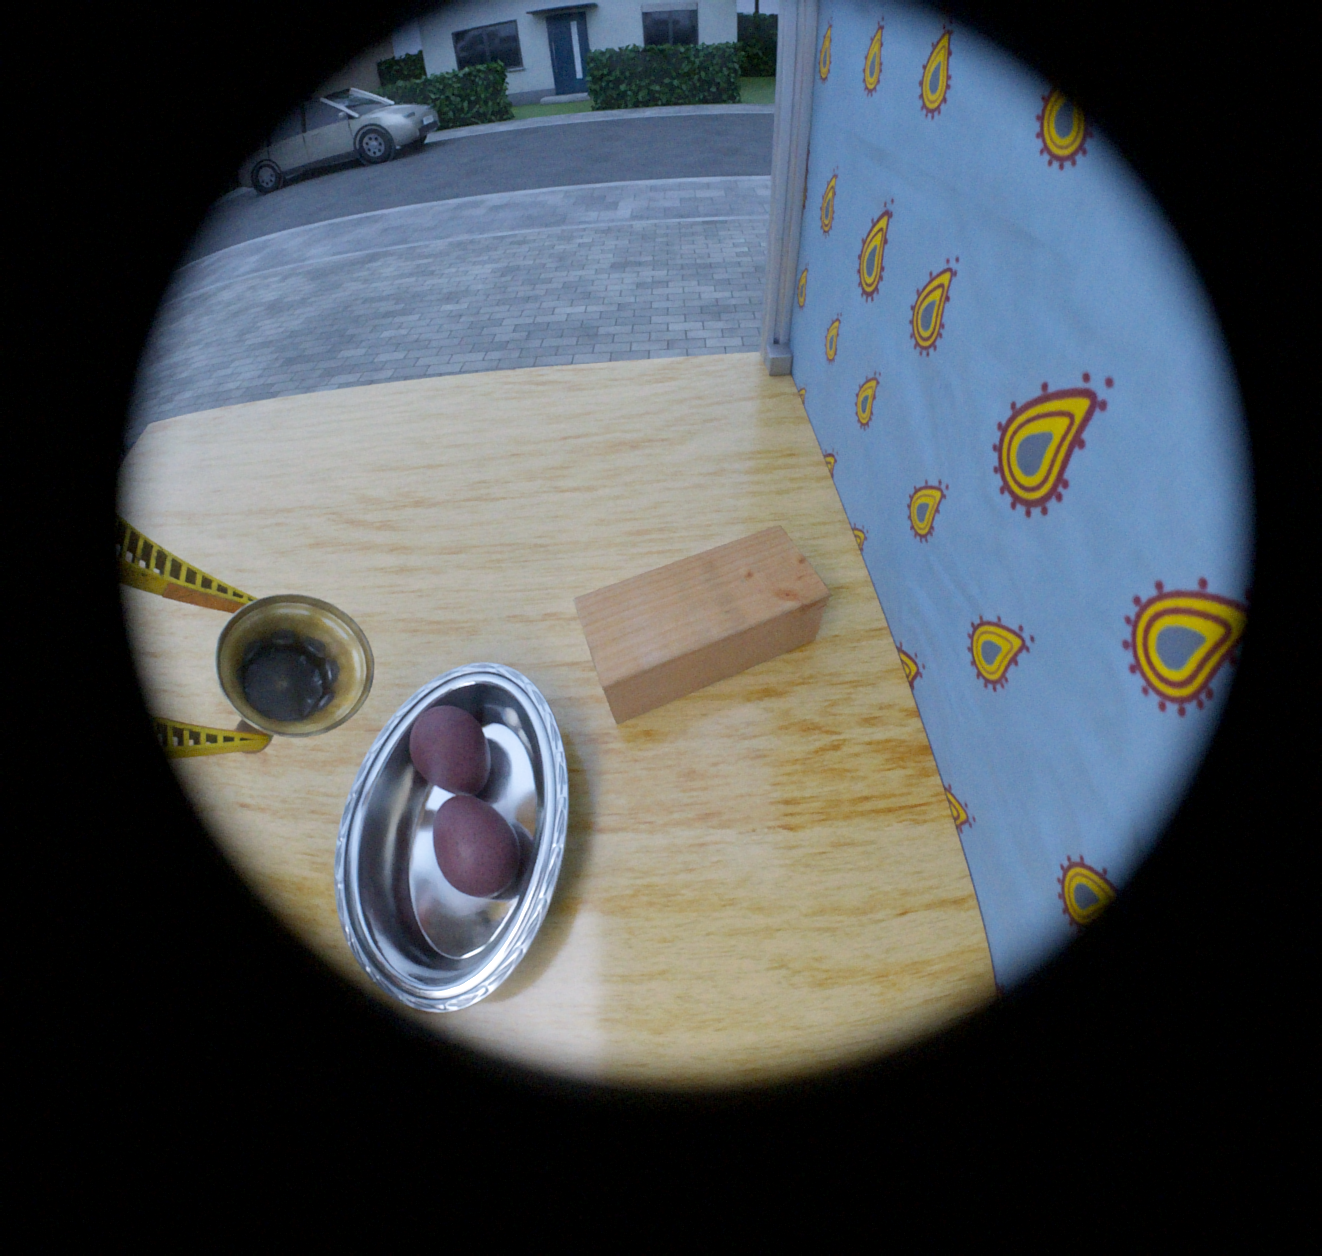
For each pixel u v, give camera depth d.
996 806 0.311
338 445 0.731
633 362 0.850
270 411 0.813
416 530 0.603
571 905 0.342
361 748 0.423
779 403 0.753
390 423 0.762
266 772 0.404
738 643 0.415
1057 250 0.226
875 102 0.396
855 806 0.383
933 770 0.397
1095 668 0.226
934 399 0.371
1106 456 0.213
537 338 2.730
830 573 0.538
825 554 0.556
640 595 0.422
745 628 0.400
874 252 0.448
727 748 0.419
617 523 0.599
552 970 0.313
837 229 0.535
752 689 0.454
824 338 0.622
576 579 0.545
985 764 0.326
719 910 0.338
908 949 0.312
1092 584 0.227
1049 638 0.261
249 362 2.825
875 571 0.516
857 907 0.334
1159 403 0.180
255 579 0.558
